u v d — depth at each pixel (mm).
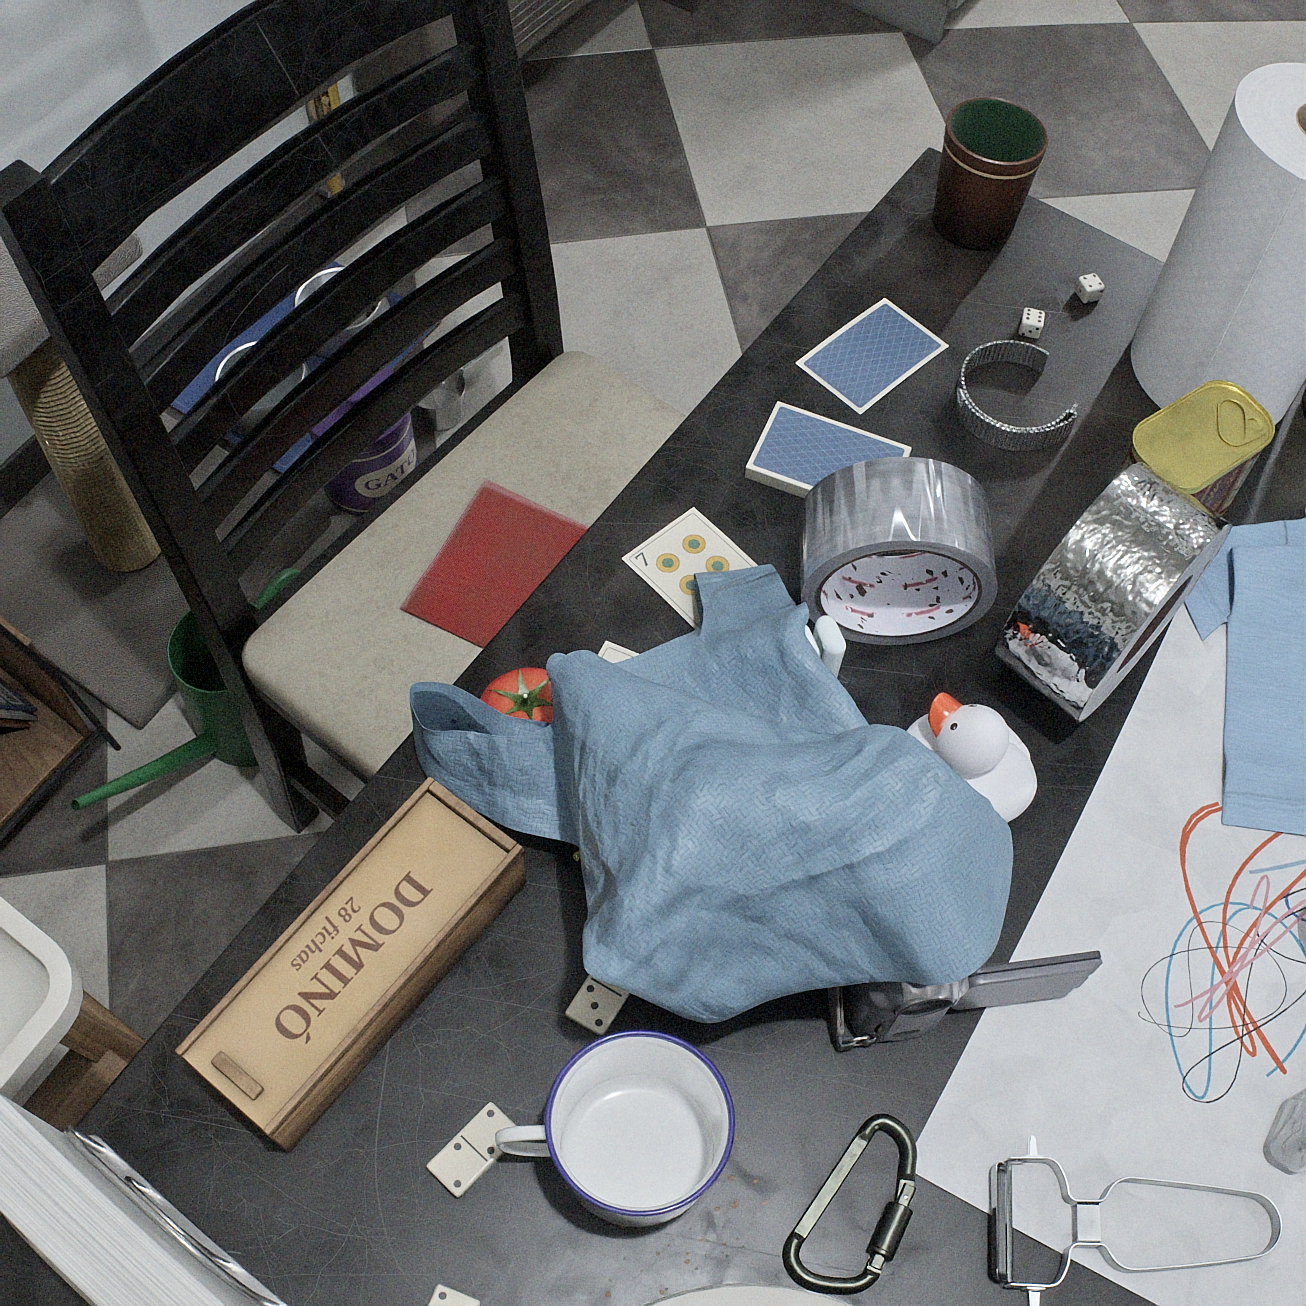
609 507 937
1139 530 765
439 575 1235
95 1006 1328
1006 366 1009
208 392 1072
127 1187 626
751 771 650
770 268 2075
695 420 975
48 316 914
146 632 1713
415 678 1188
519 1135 675
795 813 641
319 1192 716
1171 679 882
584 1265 703
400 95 1061
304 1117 713
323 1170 722
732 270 2071
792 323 1022
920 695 874
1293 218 815
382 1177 722
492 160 1192
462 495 1282
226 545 1165
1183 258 913
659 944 645
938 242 1070
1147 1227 715
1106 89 2325
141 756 1657
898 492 810
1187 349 943
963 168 1003
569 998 774
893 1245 700
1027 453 970
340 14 977
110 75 1581
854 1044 753
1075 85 2326
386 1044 758
